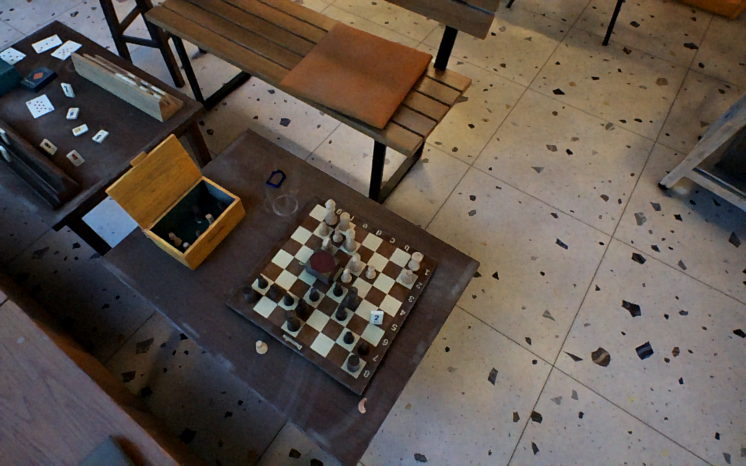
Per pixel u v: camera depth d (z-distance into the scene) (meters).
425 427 1.235
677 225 1.582
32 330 0.933
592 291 1.449
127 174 0.887
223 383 1.302
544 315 1.406
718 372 1.309
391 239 1.015
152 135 1.216
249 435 1.227
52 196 1.097
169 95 1.274
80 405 0.853
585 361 1.328
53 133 1.223
